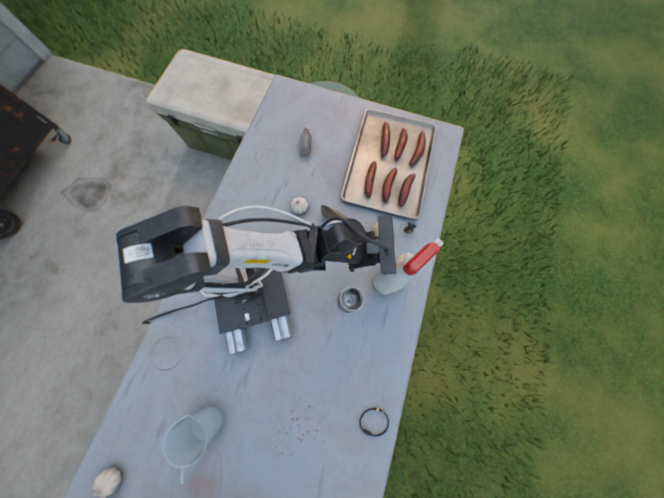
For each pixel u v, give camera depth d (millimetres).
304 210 789
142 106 1796
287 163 861
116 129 1739
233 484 618
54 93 1805
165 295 339
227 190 828
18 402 1291
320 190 837
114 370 1342
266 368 689
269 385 678
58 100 1790
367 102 939
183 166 1677
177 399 663
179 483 616
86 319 1406
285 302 692
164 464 625
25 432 1257
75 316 1409
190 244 336
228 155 1609
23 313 1405
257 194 827
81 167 1655
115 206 1589
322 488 621
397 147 857
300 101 932
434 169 870
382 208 824
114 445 633
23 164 1502
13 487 1197
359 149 882
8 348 1356
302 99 934
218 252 321
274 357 697
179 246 359
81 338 1379
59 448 1243
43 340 1371
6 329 1381
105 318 1410
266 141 882
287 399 670
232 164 854
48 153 1676
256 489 616
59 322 1398
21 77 1786
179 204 1604
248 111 1330
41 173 1636
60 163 1658
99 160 1672
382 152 859
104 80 1848
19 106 1395
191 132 1478
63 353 1357
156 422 648
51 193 1601
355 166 863
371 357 704
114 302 1434
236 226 795
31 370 1331
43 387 1312
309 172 854
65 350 1361
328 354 703
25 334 1377
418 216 802
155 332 706
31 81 1828
